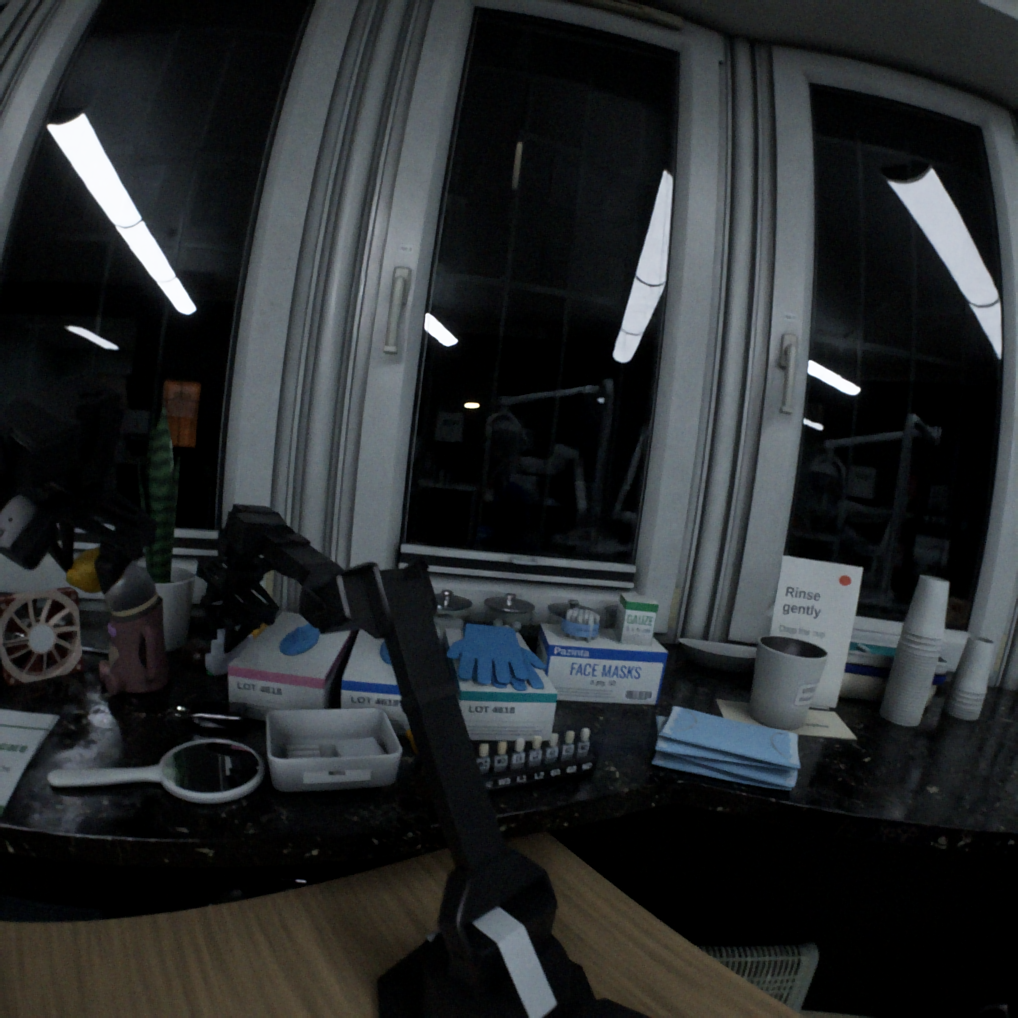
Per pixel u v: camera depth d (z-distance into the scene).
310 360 0.994
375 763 0.541
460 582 1.084
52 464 0.330
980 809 0.520
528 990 0.347
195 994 0.356
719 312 1.086
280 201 0.889
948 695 0.854
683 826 1.039
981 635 0.968
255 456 0.956
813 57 0.937
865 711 0.856
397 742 0.574
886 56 0.863
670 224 1.055
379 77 0.913
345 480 1.040
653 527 1.116
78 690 0.610
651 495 1.116
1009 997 0.673
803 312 1.035
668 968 0.469
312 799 0.513
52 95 0.665
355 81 0.903
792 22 0.878
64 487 0.396
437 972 0.375
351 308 1.003
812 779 0.631
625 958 0.485
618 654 0.835
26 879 0.715
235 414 0.938
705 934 1.063
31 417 0.321
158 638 0.666
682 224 1.039
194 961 0.394
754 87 1.018
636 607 0.854
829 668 0.868
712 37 0.972
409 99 0.943
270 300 0.918
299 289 0.952
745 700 0.891
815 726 0.789
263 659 0.674
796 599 0.886
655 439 1.106
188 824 0.431
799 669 0.753
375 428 1.015
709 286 1.058
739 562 1.141
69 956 0.335
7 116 0.617
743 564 1.120
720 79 1.011
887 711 0.822
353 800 0.524
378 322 0.988
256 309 0.912
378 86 0.917
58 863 0.745
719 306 1.085
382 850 0.487
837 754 0.699
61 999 0.279
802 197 1.003
